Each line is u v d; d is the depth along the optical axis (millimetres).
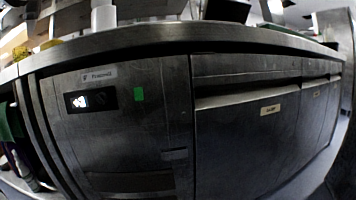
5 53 554
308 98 356
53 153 272
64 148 275
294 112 352
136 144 295
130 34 229
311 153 471
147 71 267
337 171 236
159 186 332
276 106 329
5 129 233
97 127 276
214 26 243
